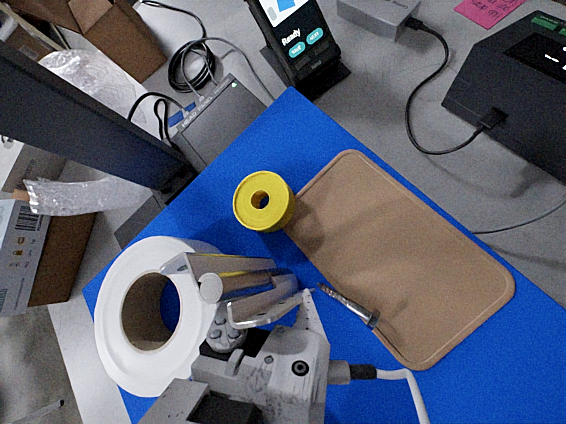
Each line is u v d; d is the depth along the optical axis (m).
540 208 0.249
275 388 0.096
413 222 0.228
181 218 0.312
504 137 0.259
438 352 0.201
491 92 0.234
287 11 0.298
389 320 0.216
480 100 0.249
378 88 0.332
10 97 0.174
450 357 0.199
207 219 0.300
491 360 0.191
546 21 0.237
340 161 0.263
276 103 0.307
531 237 0.246
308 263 0.250
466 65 0.234
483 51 0.212
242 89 0.345
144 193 0.419
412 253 0.223
